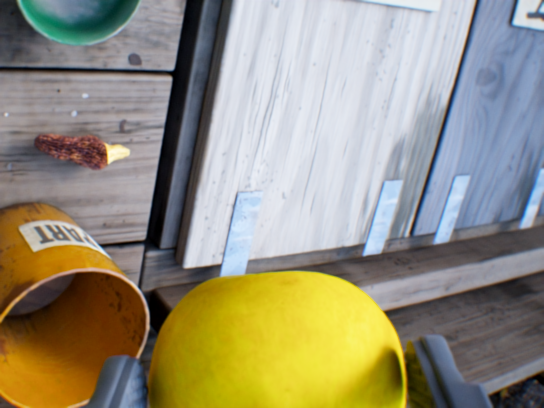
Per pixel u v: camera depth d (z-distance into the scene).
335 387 0.203
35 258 0.407
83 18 0.431
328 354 0.205
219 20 0.495
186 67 0.509
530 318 0.770
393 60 0.577
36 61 0.442
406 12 0.563
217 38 0.497
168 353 0.220
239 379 0.203
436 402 0.178
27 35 0.432
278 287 0.219
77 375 0.457
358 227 0.637
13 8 0.421
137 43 0.473
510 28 0.642
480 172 0.705
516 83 0.680
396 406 0.218
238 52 0.496
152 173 0.521
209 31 0.498
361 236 0.644
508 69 0.664
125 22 0.410
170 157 0.533
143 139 0.505
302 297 0.215
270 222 0.577
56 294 0.514
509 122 0.699
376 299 0.639
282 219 0.583
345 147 0.587
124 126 0.493
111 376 0.211
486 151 0.696
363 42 0.552
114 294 0.472
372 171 0.617
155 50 0.482
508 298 0.809
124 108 0.488
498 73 0.658
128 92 0.484
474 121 0.666
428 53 0.596
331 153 0.582
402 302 0.664
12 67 0.448
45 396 0.436
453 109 0.642
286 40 0.513
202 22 0.492
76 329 0.488
